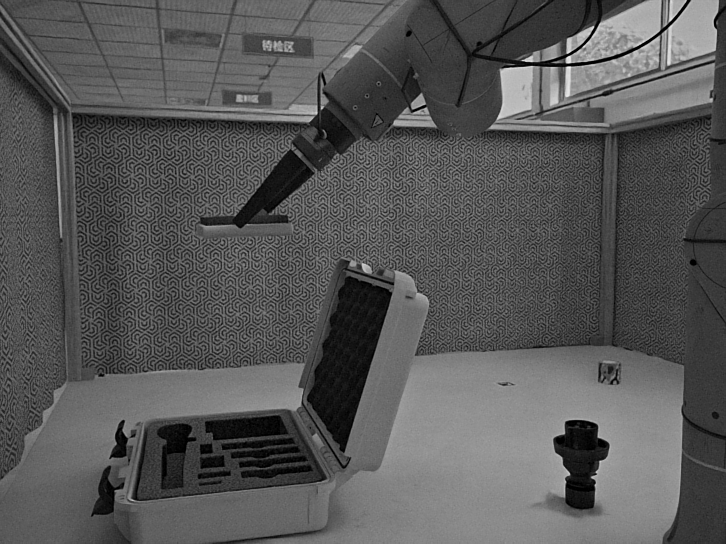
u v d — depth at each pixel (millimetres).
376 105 872
